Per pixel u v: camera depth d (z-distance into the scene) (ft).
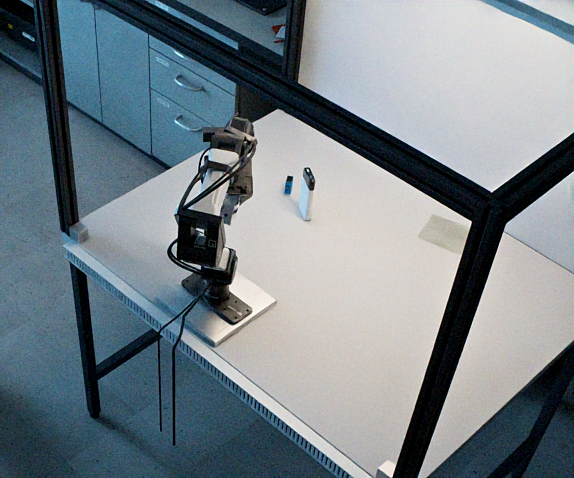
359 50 8.497
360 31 8.361
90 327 9.333
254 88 5.370
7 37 15.012
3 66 15.099
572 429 10.346
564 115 7.249
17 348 11.111
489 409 7.064
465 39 7.561
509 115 7.649
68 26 12.769
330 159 9.045
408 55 8.103
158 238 8.295
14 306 11.558
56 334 11.256
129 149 13.620
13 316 11.448
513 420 10.428
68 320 11.404
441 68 7.911
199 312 7.641
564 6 6.731
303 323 7.634
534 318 7.682
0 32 15.118
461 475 9.952
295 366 7.337
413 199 8.661
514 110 7.584
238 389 7.270
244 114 11.196
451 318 5.201
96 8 11.905
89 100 13.419
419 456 6.168
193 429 10.346
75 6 12.375
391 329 7.594
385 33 8.158
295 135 9.296
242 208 8.562
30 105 14.364
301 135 9.297
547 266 8.089
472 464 10.044
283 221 8.447
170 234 8.329
